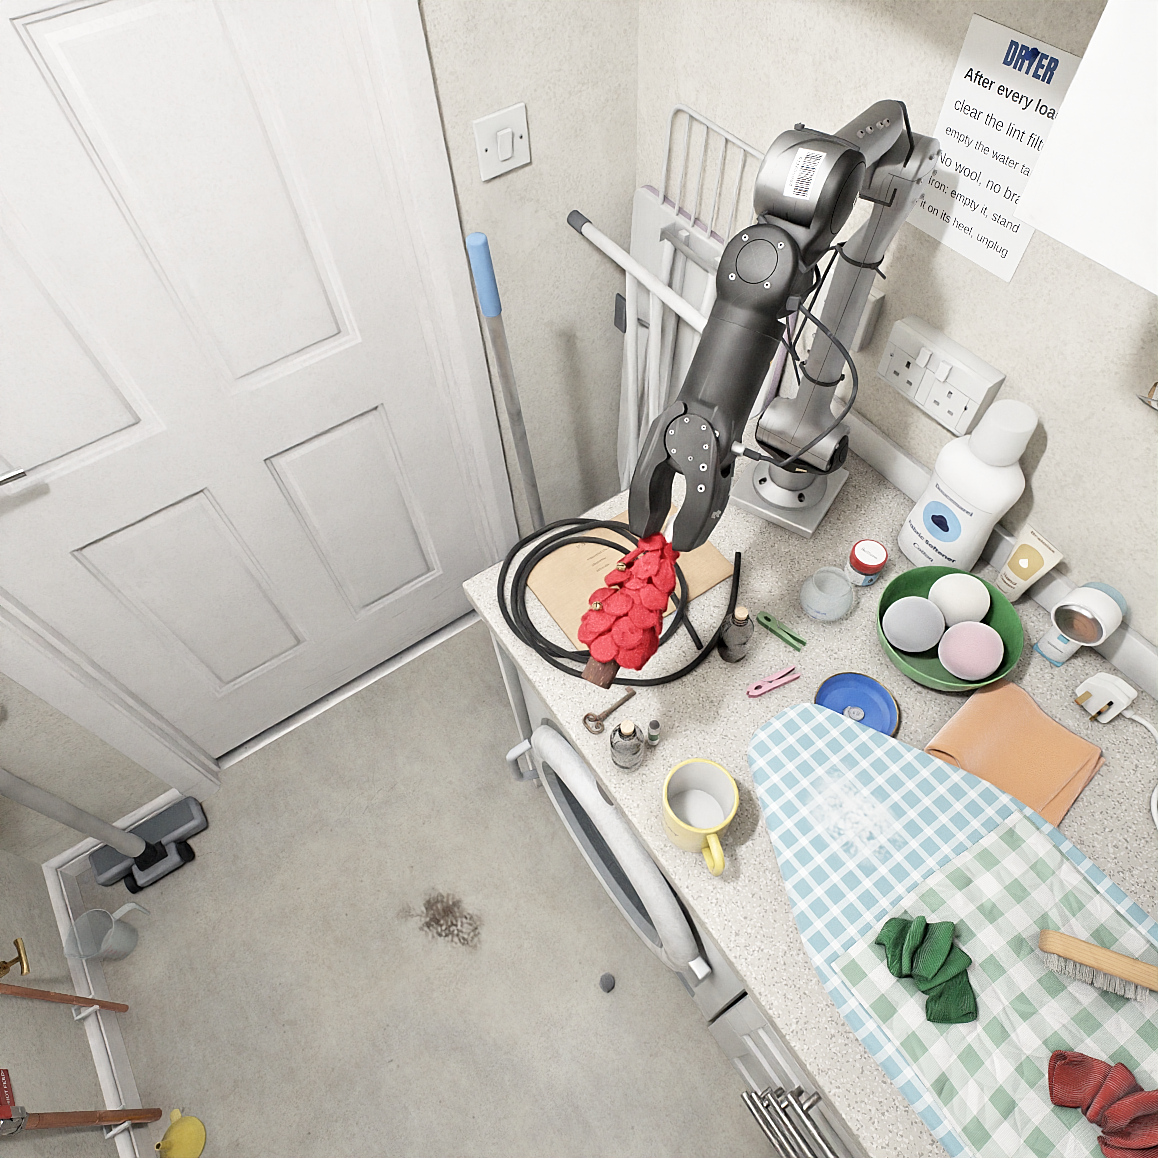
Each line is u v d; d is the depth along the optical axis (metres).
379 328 1.343
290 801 1.880
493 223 1.250
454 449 1.643
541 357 1.519
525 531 1.902
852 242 0.849
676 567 1.092
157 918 1.751
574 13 1.092
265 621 1.699
